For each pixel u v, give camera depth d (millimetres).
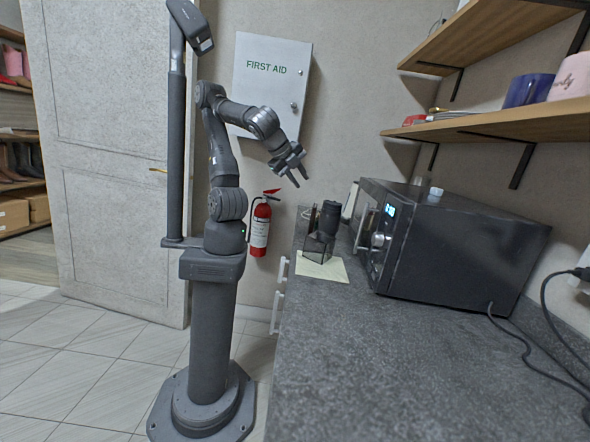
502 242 575
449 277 608
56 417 1022
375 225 716
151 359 1323
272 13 1193
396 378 415
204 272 805
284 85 1145
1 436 943
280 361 409
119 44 1133
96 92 1218
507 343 552
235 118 707
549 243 591
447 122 671
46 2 1148
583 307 507
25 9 1176
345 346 463
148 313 1541
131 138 1247
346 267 775
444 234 577
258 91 1158
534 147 668
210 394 1012
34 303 1559
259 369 1368
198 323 907
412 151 1341
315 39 1214
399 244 591
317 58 1237
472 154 912
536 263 614
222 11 1201
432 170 1170
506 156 759
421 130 817
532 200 652
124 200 1354
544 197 622
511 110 464
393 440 324
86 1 1112
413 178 1352
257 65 1127
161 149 1231
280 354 422
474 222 565
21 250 2064
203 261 795
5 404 1039
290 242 1534
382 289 628
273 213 1485
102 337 1404
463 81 1049
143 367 1275
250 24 1210
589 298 499
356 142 1343
